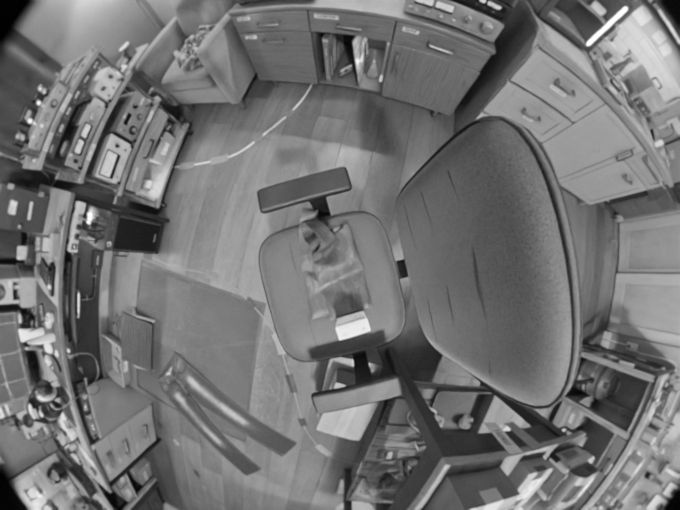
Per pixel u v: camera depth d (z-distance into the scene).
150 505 0.822
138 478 0.912
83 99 0.507
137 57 0.632
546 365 0.184
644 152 0.401
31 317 0.410
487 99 0.800
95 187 0.785
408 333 1.182
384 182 1.211
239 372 1.169
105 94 0.489
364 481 0.848
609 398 0.851
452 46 0.634
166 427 1.142
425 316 0.523
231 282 1.188
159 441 1.107
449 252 0.371
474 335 0.335
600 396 0.804
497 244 0.247
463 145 0.258
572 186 1.047
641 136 0.348
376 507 0.950
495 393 0.794
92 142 0.530
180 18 0.623
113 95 0.539
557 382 0.171
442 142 1.222
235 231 1.199
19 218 0.295
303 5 0.571
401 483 0.861
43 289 0.445
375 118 1.226
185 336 1.175
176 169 1.213
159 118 0.880
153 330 1.158
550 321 0.180
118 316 1.172
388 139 1.221
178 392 1.151
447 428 0.873
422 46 0.689
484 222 0.263
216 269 1.190
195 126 1.225
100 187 0.785
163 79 0.810
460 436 0.467
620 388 0.781
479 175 0.244
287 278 0.717
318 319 0.714
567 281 0.165
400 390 0.523
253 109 1.228
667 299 0.557
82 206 0.534
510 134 0.189
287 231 0.737
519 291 0.221
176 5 0.528
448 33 0.576
